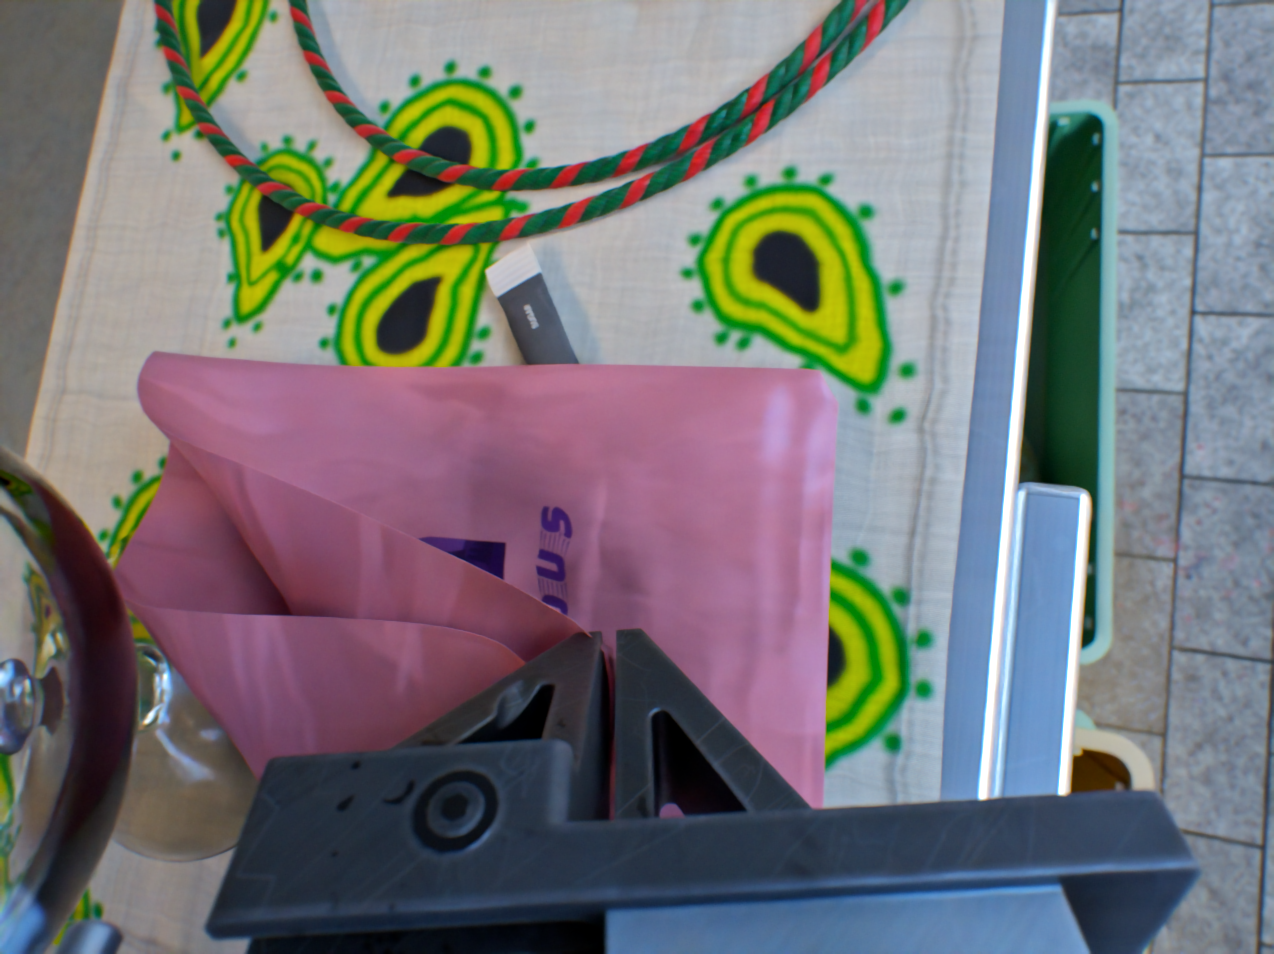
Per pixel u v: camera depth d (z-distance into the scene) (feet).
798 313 0.537
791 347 0.535
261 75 0.704
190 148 0.717
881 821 0.241
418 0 0.666
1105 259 2.561
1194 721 2.986
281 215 0.676
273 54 0.704
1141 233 3.267
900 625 0.493
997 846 0.232
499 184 0.603
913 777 0.479
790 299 0.540
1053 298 3.197
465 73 0.641
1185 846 0.230
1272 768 2.899
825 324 0.531
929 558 0.493
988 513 0.490
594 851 0.239
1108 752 1.813
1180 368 3.159
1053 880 0.229
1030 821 0.238
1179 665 3.023
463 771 0.262
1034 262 0.507
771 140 0.559
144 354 0.698
